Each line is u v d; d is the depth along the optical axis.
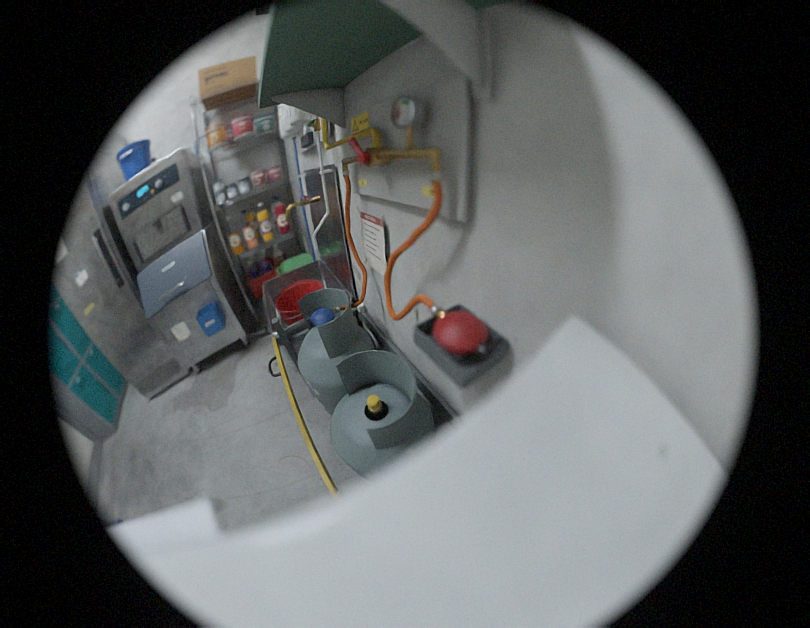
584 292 0.196
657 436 0.080
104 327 0.458
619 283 0.150
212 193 1.027
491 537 0.072
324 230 0.947
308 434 0.534
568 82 0.068
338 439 0.528
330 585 0.054
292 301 1.153
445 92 0.168
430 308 0.359
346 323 0.650
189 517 0.069
